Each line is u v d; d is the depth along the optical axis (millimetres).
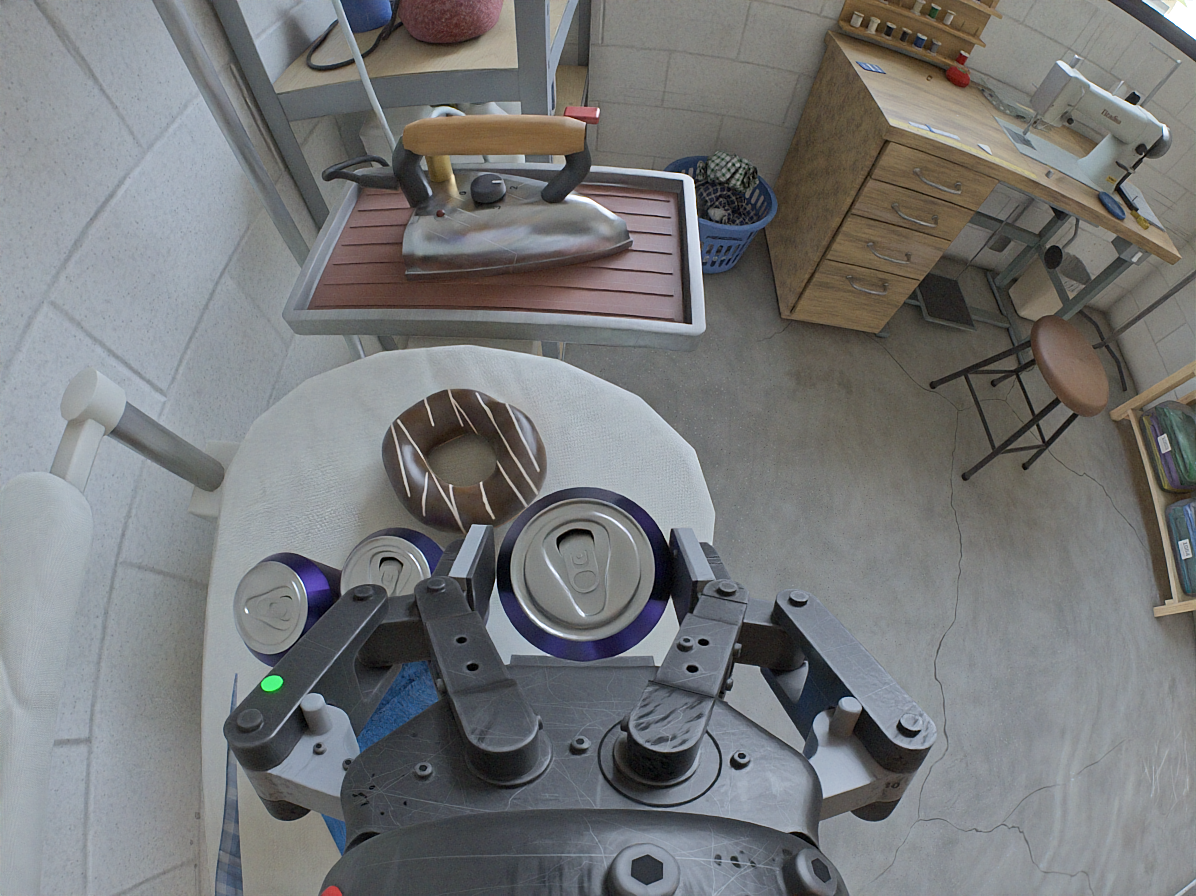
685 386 1424
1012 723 1073
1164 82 700
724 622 104
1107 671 1119
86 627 332
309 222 715
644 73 1233
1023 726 1068
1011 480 1371
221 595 309
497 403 341
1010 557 1269
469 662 89
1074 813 943
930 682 1129
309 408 369
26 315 253
